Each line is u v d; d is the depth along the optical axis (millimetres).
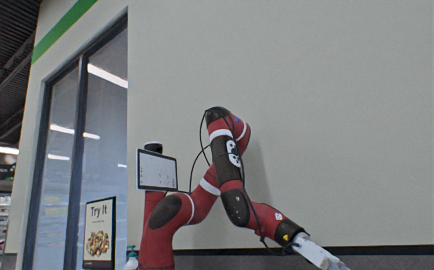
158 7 1783
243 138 1015
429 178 745
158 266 856
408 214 757
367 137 860
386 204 793
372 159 839
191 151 1324
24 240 2426
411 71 824
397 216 771
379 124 847
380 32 902
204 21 1468
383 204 797
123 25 2204
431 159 751
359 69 919
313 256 600
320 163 933
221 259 1091
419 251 724
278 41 1145
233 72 1264
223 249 1095
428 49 809
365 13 945
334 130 927
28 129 2858
